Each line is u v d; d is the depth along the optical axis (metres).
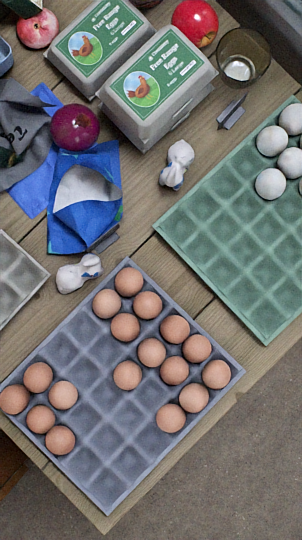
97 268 1.247
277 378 2.077
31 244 1.302
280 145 1.245
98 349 1.281
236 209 1.295
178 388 1.258
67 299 1.295
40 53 1.326
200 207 1.302
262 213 1.277
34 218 1.305
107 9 1.258
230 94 1.319
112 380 1.260
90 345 1.263
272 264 1.283
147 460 1.246
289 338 1.289
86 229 1.240
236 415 2.071
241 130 1.315
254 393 2.075
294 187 1.275
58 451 1.219
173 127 1.279
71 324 1.272
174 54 1.180
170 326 1.230
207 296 1.294
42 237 1.303
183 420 1.230
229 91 1.320
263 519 2.051
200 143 1.313
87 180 1.301
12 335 1.291
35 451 1.277
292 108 1.248
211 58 1.324
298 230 1.286
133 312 1.266
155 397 1.278
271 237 1.291
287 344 1.288
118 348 1.273
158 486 2.058
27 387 1.233
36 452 1.277
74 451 1.250
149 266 1.298
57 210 1.293
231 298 1.273
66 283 1.249
